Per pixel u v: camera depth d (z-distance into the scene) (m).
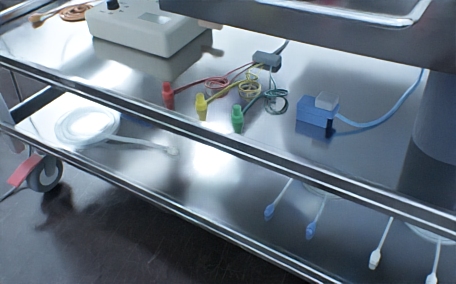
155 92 0.716
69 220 1.050
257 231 0.739
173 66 0.776
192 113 0.666
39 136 0.944
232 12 0.484
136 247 0.977
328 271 0.675
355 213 0.755
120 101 0.682
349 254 0.695
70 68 0.791
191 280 0.905
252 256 0.939
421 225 0.493
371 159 0.565
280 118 0.642
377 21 0.361
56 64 0.805
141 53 0.818
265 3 0.408
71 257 0.970
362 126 0.609
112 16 0.828
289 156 0.550
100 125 0.992
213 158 0.883
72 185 1.139
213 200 0.797
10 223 1.057
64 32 0.902
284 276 0.899
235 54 0.794
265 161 0.576
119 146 0.931
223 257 0.942
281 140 0.605
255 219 0.758
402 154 0.569
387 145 0.584
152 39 0.785
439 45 0.386
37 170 1.068
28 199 1.112
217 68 0.761
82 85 0.716
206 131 0.607
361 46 0.424
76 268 0.948
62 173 1.143
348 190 0.523
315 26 0.438
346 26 0.421
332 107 0.596
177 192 0.818
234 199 0.796
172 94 0.699
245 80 0.721
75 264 0.956
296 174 0.556
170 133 0.954
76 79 0.723
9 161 1.227
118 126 0.985
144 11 0.837
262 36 0.838
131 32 0.806
